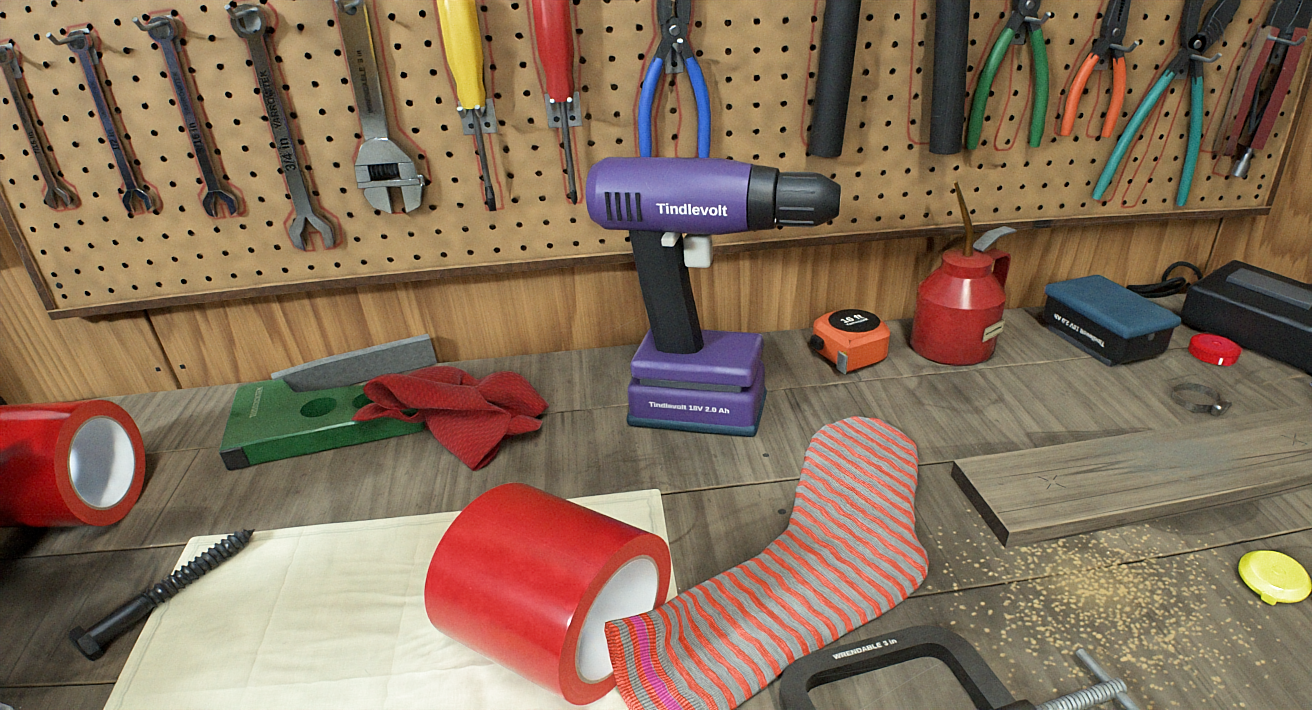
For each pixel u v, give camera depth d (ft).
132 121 2.056
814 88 2.288
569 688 1.357
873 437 2.174
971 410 2.318
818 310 2.834
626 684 1.469
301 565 1.844
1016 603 1.672
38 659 1.588
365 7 1.959
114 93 2.004
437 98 2.235
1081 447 2.043
